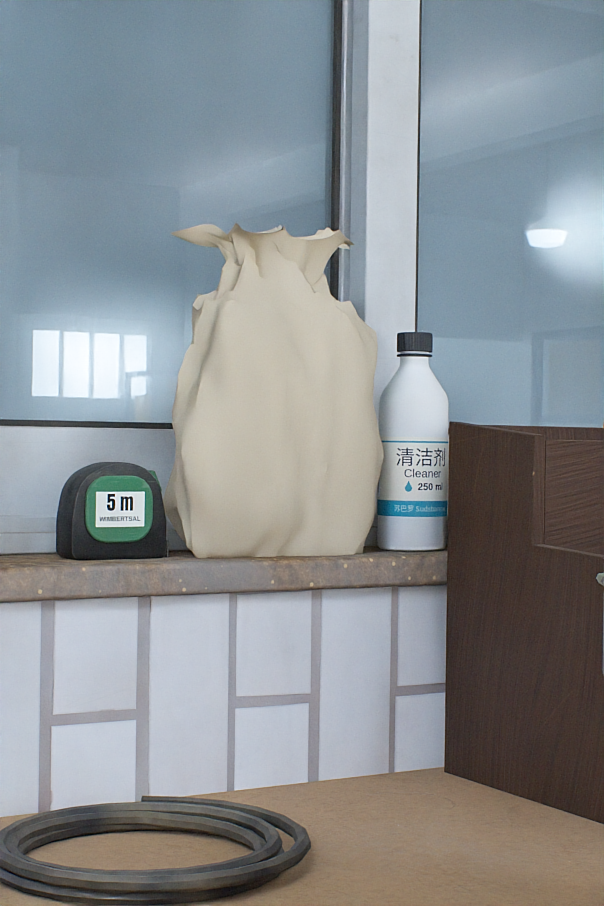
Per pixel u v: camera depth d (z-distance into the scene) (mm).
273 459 1089
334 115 1279
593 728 991
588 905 807
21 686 989
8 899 803
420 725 1145
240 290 1095
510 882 848
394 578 1120
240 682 1070
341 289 1277
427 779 1108
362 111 1250
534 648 1044
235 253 1111
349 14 1277
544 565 1035
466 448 1114
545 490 1052
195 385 1085
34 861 817
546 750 1031
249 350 1078
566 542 1062
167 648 1040
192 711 1050
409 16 1263
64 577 991
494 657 1082
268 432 1086
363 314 1246
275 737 1083
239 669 1069
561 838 945
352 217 1262
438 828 966
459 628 1119
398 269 1259
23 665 989
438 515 1180
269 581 1067
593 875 864
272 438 1088
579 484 1067
